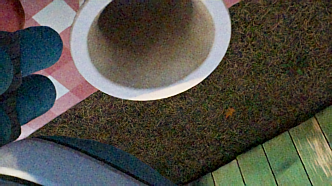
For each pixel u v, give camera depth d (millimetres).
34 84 153
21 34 135
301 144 1924
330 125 1896
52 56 142
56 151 63
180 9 344
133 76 318
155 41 342
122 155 67
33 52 135
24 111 148
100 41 304
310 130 1935
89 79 302
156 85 321
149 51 333
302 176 1848
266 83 1805
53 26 379
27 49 134
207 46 307
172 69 322
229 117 1905
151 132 1878
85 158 63
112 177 61
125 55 323
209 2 279
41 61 139
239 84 1785
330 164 1809
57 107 444
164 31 346
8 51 126
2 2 279
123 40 338
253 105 1882
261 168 1967
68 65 412
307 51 1731
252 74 1756
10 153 63
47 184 59
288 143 1960
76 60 290
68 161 62
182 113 1832
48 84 156
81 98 443
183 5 341
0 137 85
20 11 292
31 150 63
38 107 153
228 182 2017
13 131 145
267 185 1911
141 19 361
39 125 456
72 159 62
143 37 346
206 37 305
